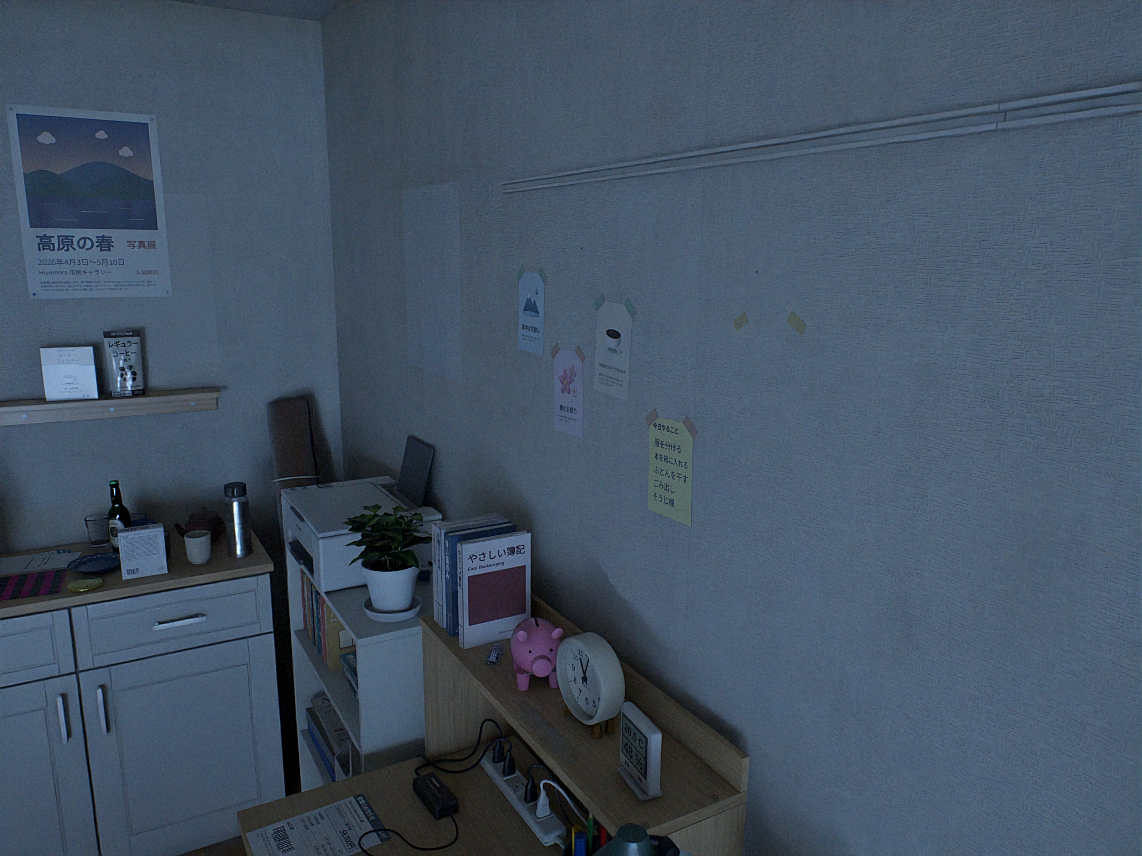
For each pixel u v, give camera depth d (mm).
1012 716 794
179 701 2287
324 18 2541
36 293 2342
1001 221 755
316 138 2637
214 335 2596
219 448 2665
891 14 833
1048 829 774
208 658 2304
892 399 877
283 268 2660
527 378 1603
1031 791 785
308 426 2657
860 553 935
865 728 954
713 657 1185
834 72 901
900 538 886
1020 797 795
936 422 834
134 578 2233
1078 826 749
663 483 1247
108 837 2260
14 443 2385
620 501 1358
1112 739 715
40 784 2151
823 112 919
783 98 968
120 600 2165
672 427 1214
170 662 2256
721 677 1174
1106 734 719
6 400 2357
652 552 1292
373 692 1689
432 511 1990
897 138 825
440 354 1984
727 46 1039
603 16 1265
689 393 1174
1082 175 691
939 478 837
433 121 1881
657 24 1155
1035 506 754
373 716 1699
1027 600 769
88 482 2498
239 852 2426
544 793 1456
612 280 1315
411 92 1980
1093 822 736
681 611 1241
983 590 807
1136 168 656
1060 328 719
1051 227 717
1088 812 739
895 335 866
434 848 1414
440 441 2041
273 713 2426
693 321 1150
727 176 1063
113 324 2453
